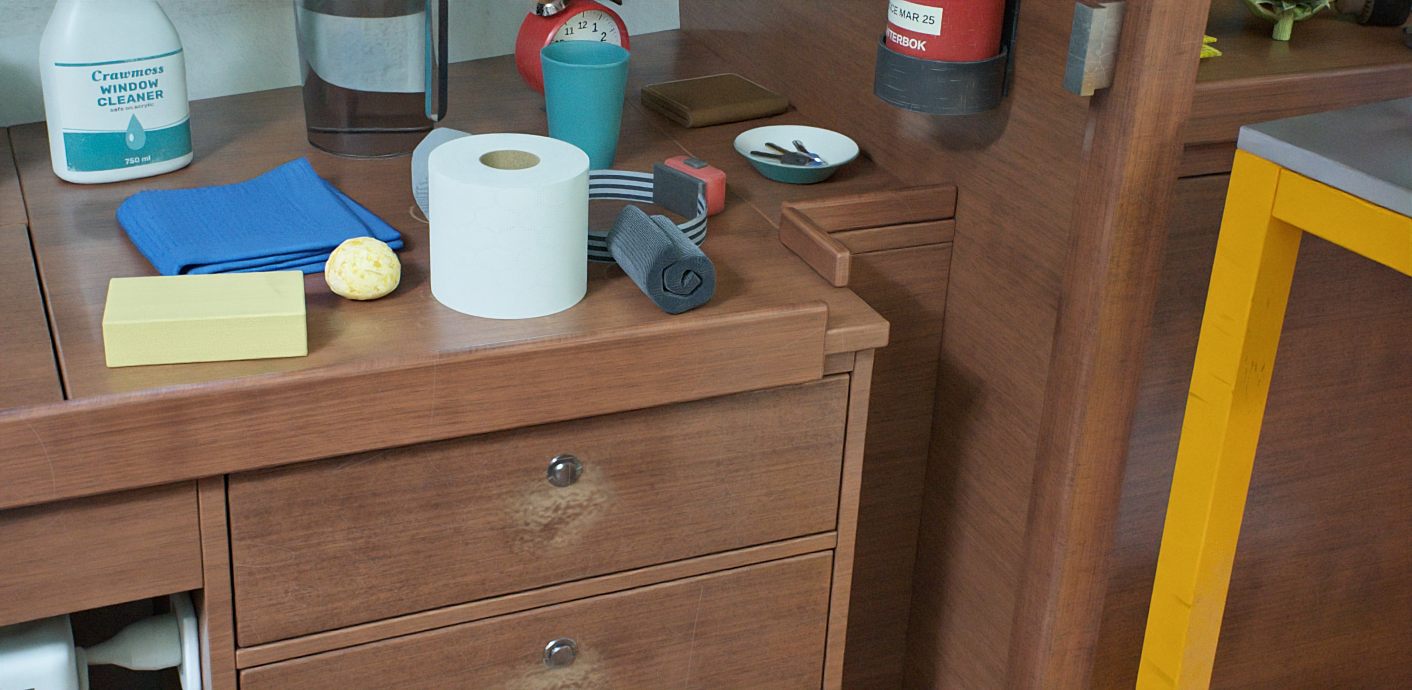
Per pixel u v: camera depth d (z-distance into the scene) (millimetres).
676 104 1596
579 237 1200
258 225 1268
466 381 1098
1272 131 1144
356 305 1198
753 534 1262
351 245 1197
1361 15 1559
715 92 1634
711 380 1175
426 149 1355
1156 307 1394
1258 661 1627
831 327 1206
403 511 1133
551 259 1183
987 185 1361
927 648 1549
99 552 1059
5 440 994
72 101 1342
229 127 1518
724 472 1228
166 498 1062
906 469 1499
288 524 1102
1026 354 1340
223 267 1205
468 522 1157
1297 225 1128
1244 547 1555
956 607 1491
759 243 1341
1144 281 1235
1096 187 1210
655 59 1785
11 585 1045
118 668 1513
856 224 1372
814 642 1330
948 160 1411
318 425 1068
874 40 1501
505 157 1219
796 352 1194
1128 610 1528
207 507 1075
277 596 1121
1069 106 1249
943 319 1448
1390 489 1601
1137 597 1525
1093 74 1155
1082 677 1379
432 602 1171
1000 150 1338
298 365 1110
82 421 1007
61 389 1068
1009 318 1356
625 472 1192
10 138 1462
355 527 1123
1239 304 1180
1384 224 1071
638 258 1204
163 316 1093
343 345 1140
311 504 1103
